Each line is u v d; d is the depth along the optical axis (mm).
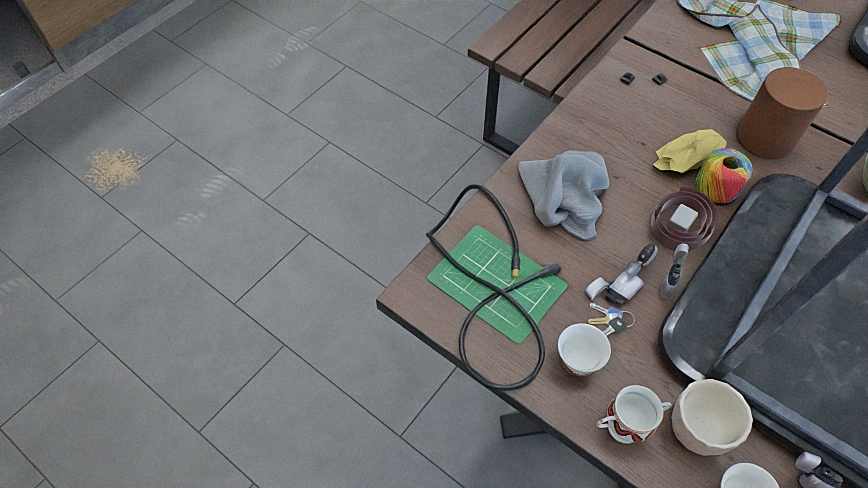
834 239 1032
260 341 1800
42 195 2073
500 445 1645
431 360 1769
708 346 934
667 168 1130
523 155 1166
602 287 1019
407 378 1741
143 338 1806
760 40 1309
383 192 2075
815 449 857
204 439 1656
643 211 1099
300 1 2585
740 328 929
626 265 1043
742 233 1038
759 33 1320
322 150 2170
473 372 940
